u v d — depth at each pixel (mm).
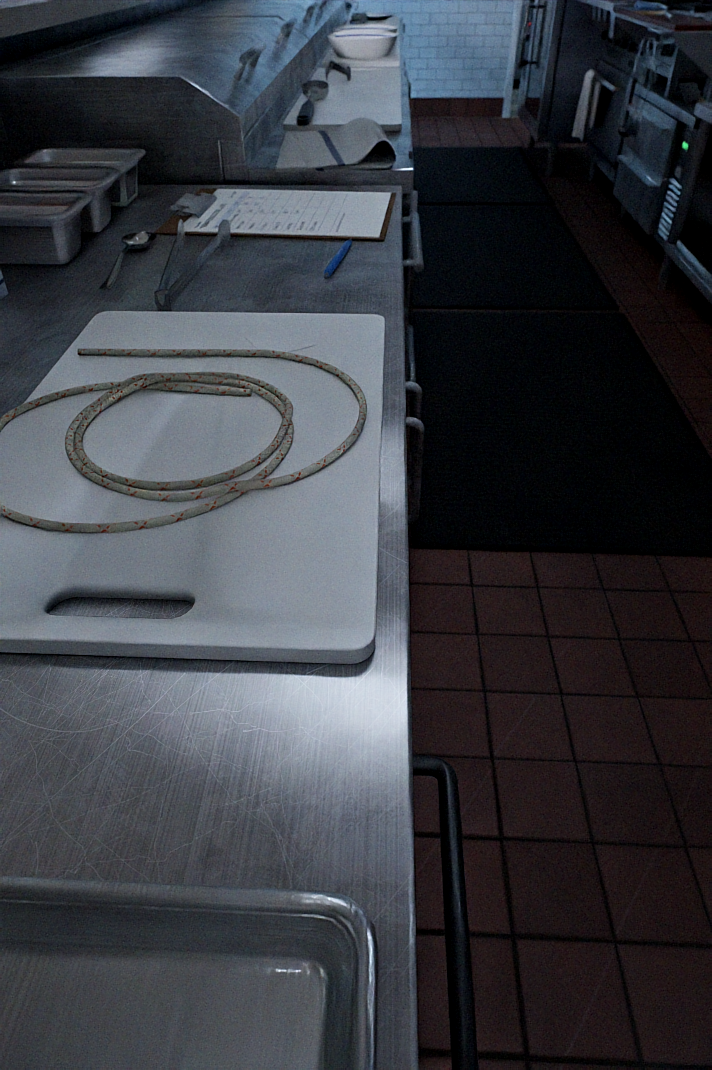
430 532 1862
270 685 379
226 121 1130
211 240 950
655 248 3590
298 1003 264
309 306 774
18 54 1434
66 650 393
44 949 278
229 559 437
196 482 491
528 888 1169
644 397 2403
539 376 2525
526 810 1274
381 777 336
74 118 1138
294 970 272
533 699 1462
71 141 1162
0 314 765
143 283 831
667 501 1956
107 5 1577
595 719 1422
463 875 435
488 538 1842
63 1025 259
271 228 974
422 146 5436
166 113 1127
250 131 1205
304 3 2504
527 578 1739
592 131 4301
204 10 2205
